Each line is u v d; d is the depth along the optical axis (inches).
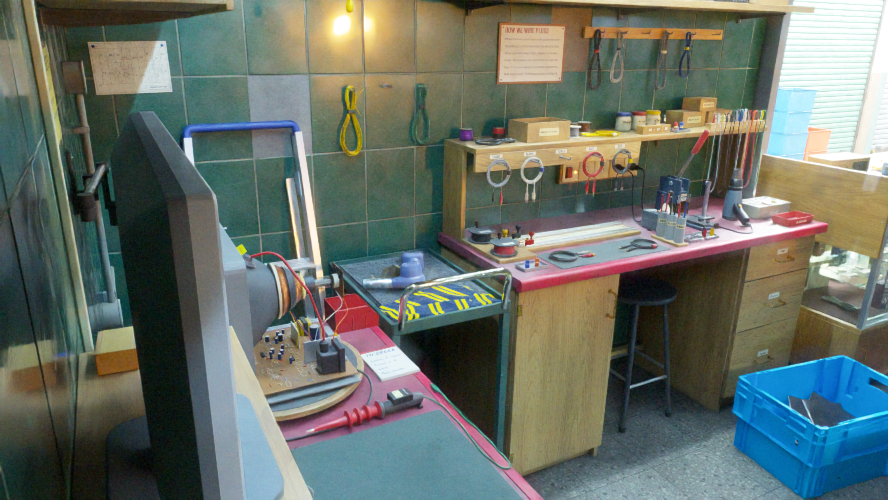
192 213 13.79
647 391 119.11
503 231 91.61
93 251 63.53
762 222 108.29
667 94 114.49
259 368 58.01
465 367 98.76
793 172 117.50
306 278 58.58
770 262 105.78
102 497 23.09
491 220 104.58
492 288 83.71
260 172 84.98
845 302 120.29
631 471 97.00
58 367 24.86
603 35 103.16
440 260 95.58
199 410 15.21
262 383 55.53
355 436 51.76
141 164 18.51
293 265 84.51
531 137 93.24
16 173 21.51
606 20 103.75
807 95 303.42
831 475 92.05
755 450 99.27
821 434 87.72
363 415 53.46
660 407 113.98
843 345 114.05
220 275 14.46
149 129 23.02
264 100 82.67
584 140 96.49
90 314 46.51
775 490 93.31
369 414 53.40
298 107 84.95
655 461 99.37
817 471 89.98
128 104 75.52
